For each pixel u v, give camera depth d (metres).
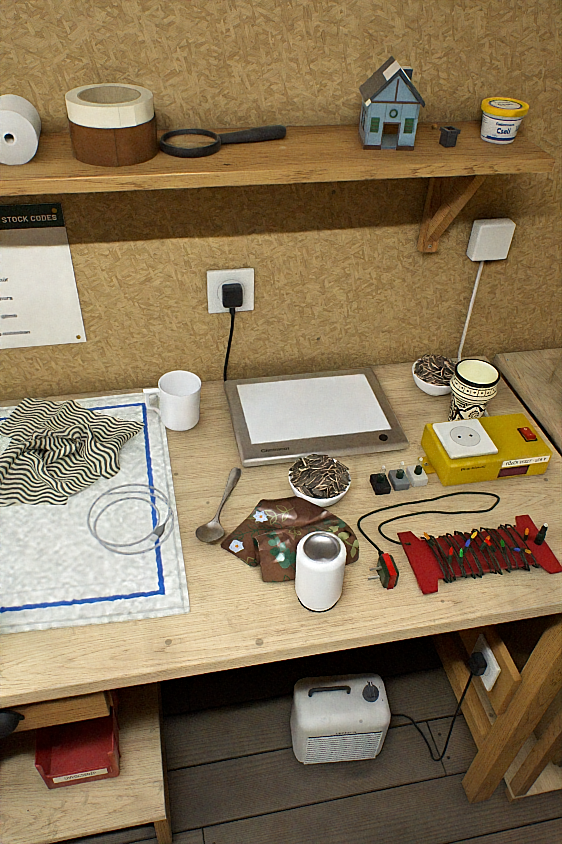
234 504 1.066
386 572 0.934
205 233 1.111
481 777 1.488
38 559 0.966
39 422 1.181
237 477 1.108
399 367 1.367
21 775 1.370
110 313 1.173
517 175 1.156
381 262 1.216
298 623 0.905
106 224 1.067
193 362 1.277
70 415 1.195
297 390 1.260
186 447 1.163
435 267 1.246
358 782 1.599
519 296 1.331
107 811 1.325
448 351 1.389
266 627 0.899
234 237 1.126
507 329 1.382
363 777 1.608
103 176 0.842
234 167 0.880
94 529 1.002
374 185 1.116
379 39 0.969
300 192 1.098
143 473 1.105
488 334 1.380
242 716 1.711
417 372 1.269
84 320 1.172
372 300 1.267
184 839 1.495
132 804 1.336
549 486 1.120
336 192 1.110
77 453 1.132
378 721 1.499
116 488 1.074
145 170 0.861
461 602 0.940
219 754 1.637
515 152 0.963
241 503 1.068
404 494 1.095
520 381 1.344
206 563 0.976
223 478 1.109
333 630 0.899
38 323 1.155
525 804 1.574
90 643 0.872
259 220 1.115
